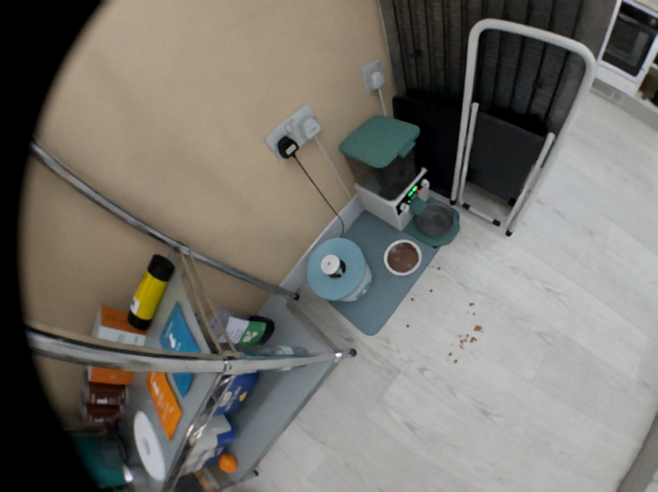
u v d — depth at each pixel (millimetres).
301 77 372
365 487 444
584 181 802
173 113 200
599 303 590
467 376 576
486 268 708
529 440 455
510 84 386
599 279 623
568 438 426
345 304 715
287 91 368
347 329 681
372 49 460
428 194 821
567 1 163
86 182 93
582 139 917
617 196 747
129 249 213
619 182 777
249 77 282
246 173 400
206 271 409
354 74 476
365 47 440
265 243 548
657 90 747
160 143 205
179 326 212
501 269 699
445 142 650
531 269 683
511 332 611
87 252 125
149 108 156
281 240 597
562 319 597
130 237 210
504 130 451
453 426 516
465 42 355
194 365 146
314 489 438
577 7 161
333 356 488
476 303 665
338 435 532
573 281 641
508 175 548
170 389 172
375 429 535
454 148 647
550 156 420
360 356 640
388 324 674
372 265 763
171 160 239
